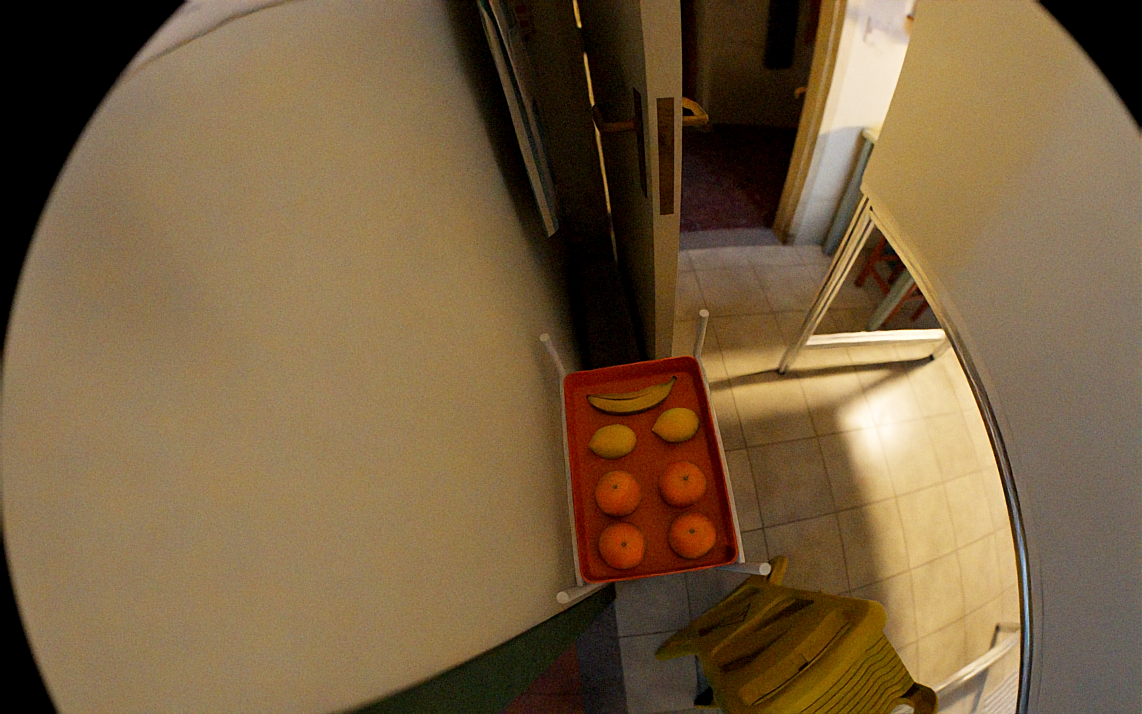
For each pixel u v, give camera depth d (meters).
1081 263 0.131
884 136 0.397
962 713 0.755
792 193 1.284
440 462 0.247
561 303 0.948
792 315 1.419
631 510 0.548
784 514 1.167
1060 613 0.197
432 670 0.179
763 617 0.718
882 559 1.060
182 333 0.058
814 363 1.335
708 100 1.769
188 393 0.063
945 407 1.199
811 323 1.000
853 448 1.206
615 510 0.541
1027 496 0.302
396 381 0.201
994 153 0.192
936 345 1.297
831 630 0.448
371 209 0.167
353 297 0.159
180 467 0.059
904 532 1.075
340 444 0.147
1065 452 0.222
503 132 0.474
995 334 0.332
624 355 1.434
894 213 0.477
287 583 0.099
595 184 1.194
